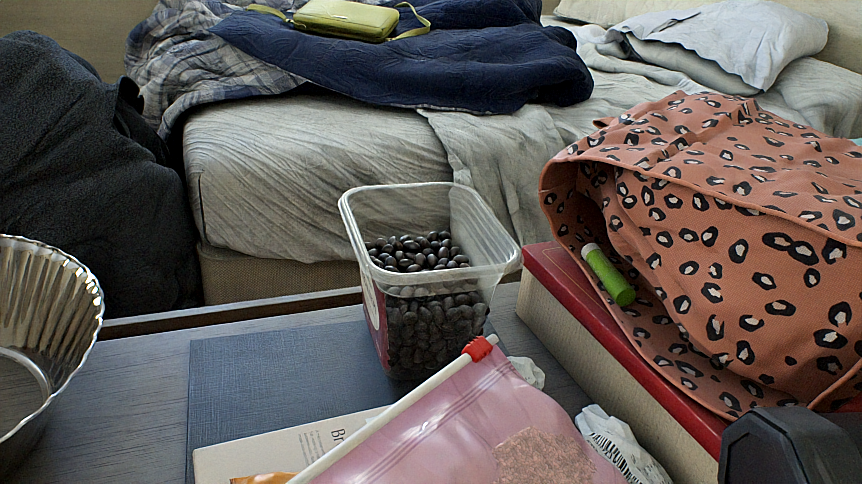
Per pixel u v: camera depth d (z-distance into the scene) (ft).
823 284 1.159
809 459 0.894
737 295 1.237
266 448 1.246
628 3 7.736
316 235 4.339
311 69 4.645
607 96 5.298
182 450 1.357
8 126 3.487
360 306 1.847
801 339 1.191
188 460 1.325
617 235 1.508
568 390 1.613
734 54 5.767
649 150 1.409
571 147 1.539
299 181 4.133
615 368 1.480
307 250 4.384
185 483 1.277
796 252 1.175
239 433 1.397
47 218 3.626
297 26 5.163
